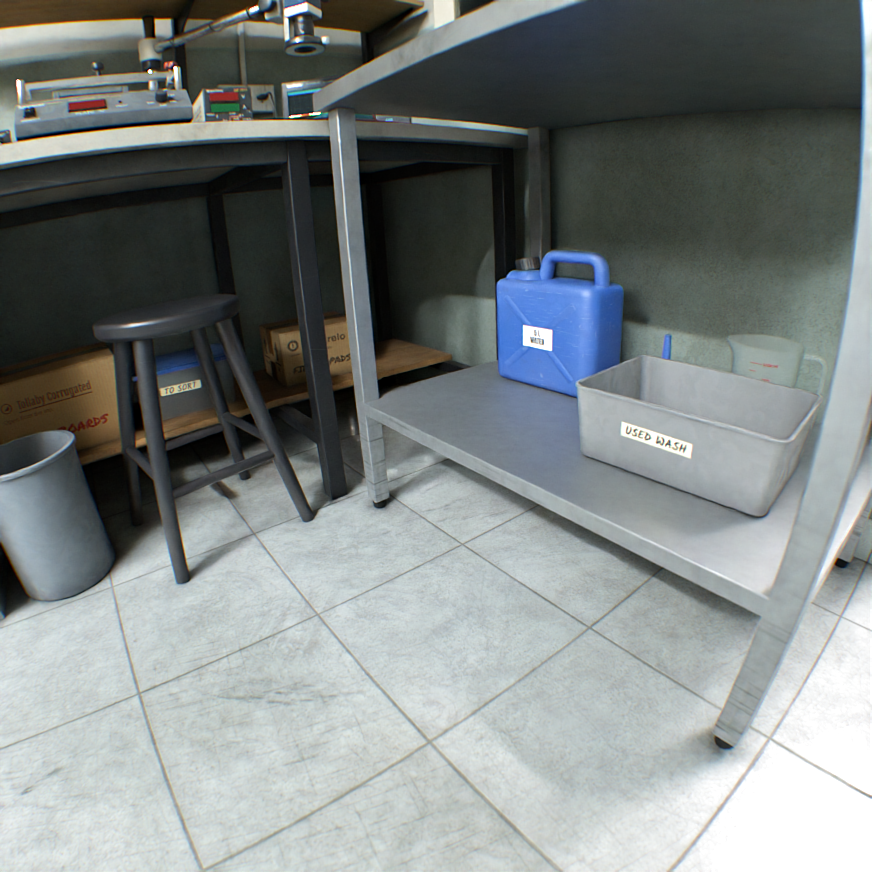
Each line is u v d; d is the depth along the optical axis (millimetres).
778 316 822
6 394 890
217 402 1088
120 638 729
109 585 853
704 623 715
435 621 772
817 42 378
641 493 624
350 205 832
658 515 576
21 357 1160
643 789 487
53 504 764
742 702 477
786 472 560
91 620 764
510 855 434
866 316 304
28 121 560
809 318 777
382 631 755
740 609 731
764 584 448
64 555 792
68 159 623
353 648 724
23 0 718
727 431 540
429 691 647
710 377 734
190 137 697
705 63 510
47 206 1035
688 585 799
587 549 916
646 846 425
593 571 857
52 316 1184
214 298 921
